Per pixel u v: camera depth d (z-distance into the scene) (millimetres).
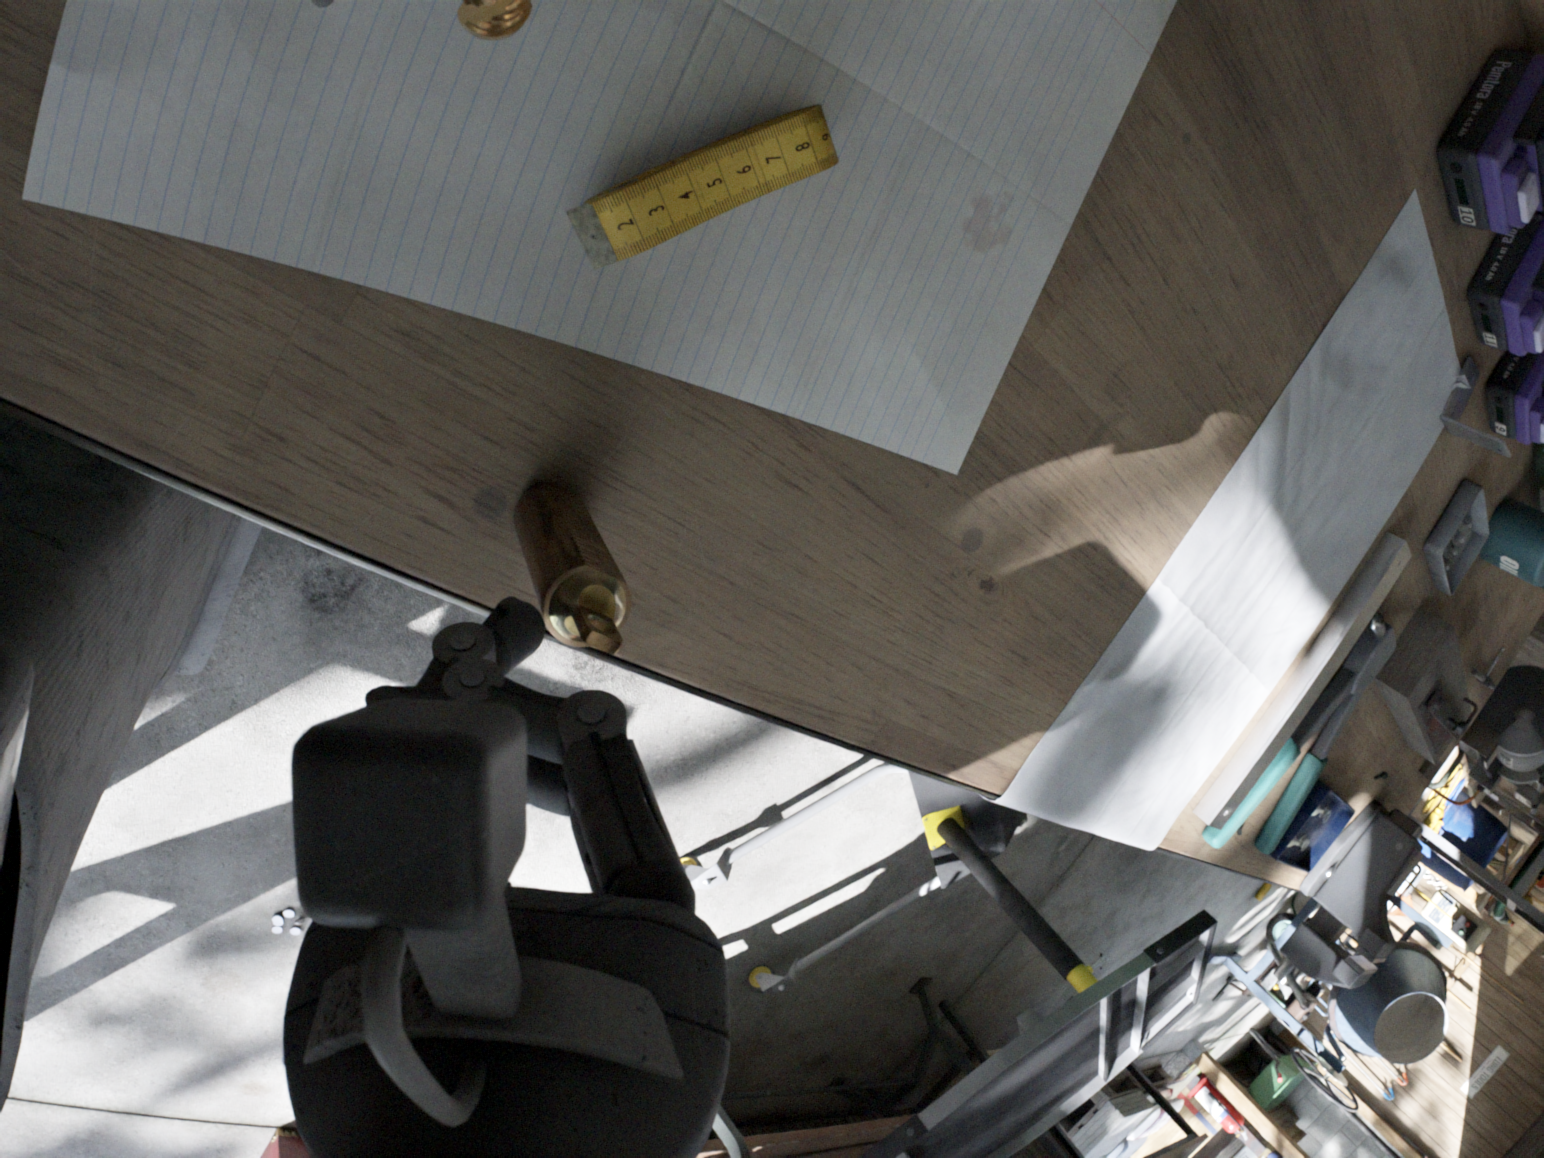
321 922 56
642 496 272
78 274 142
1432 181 430
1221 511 465
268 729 1007
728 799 1595
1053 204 299
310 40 149
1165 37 283
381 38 159
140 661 444
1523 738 1237
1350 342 458
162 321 161
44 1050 944
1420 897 6236
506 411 231
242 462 191
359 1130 83
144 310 157
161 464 177
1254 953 4667
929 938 2301
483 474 237
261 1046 1224
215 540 621
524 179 199
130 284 151
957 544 364
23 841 252
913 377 307
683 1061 113
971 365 318
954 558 367
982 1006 2765
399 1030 56
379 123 170
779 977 1878
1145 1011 1500
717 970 128
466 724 65
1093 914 2866
